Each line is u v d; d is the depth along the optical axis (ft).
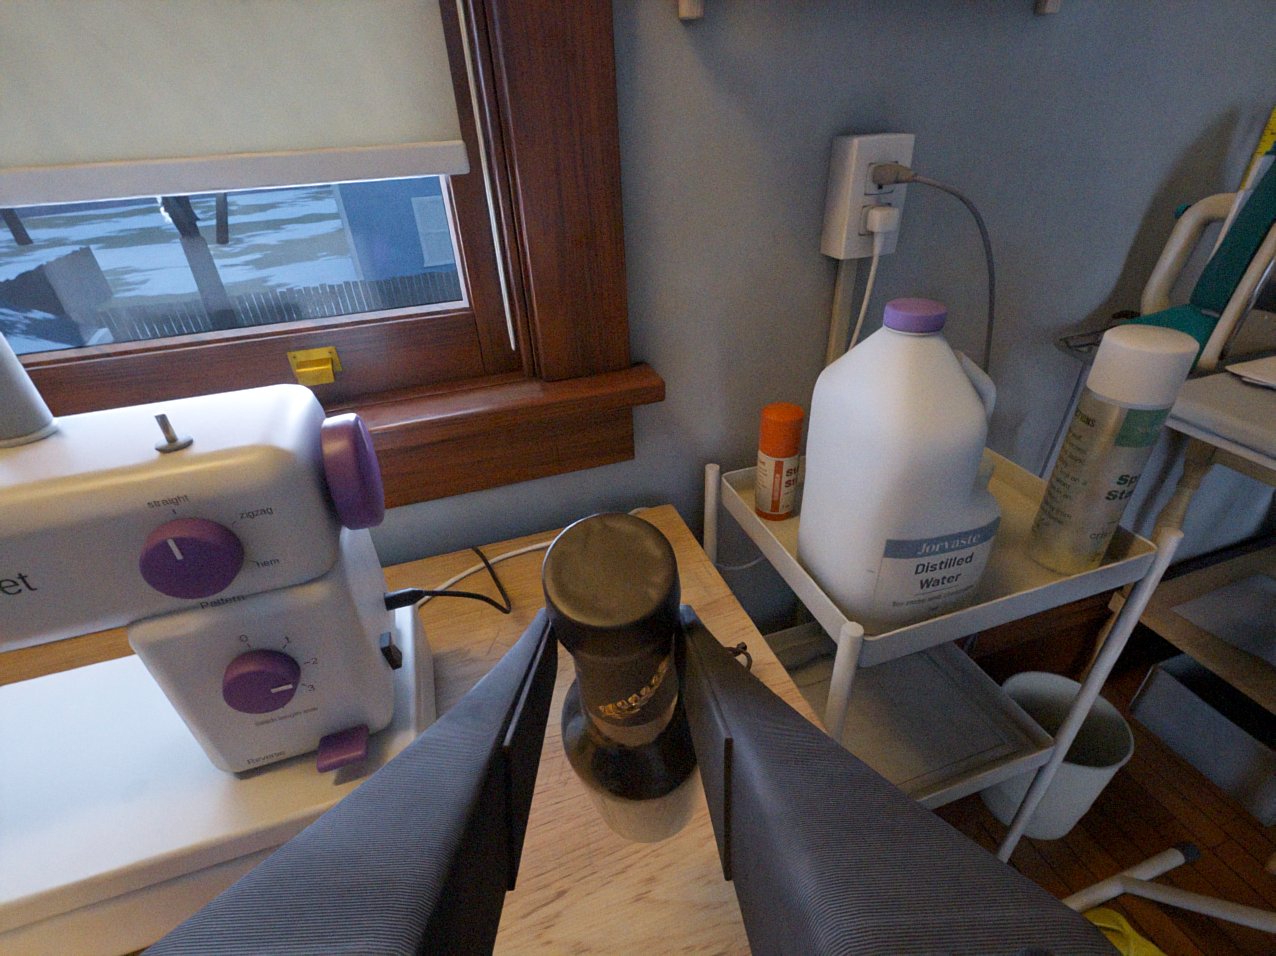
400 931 0.177
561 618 0.435
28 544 0.879
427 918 0.185
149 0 1.421
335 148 1.654
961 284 2.526
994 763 2.555
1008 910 0.180
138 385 1.854
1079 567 2.004
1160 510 3.924
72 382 1.796
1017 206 2.423
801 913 0.191
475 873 0.233
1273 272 2.088
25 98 1.436
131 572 0.946
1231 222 2.200
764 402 2.505
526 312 2.032
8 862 1.087
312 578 1.063
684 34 1.765
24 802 1.183
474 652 1.829
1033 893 0.187
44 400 1.796
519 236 1.894
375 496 1.149
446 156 1.737
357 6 1.540
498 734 0.301
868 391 1.557
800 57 1.895
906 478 1.520
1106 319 2.900
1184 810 3.769
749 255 2.166
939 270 2.456
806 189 2.112
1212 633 3.675
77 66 1.437
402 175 1.727
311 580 1.062
